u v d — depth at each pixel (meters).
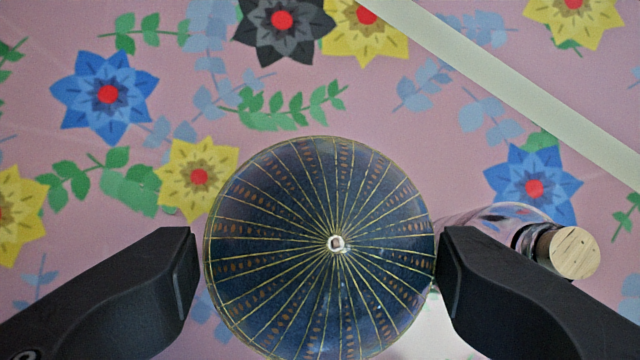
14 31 0.231
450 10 0.254
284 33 0.244
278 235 0.102
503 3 0.258
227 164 0.230
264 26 0.243
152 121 0.230
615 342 0.089
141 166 0.226
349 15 0.248
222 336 0.217
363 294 0.103
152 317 0.109
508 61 0.253
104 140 0.227
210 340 0.217
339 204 0.102
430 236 0.124
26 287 0.213
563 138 0.248
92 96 0.229
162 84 0.234
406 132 0.241
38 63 0.230
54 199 0.220
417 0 0.253
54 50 0.231
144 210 0.223
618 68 0.258
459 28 0.253
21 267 0.214
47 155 0.223
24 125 0.224
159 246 0.119
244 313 0.114
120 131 0.228
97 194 0.222
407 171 0.238
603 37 0.260
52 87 0.228
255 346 0.122
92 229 0.220
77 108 0.228
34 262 0.215
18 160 0.222
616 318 0.095
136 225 0.222
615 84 0.256
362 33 0.248
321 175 0.109
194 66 0.236
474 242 0.122
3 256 0.214
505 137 0.246
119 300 0.101
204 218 0.225
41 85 0.228
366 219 0.103
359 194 0.106
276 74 0.240
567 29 0.259
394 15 0.251
